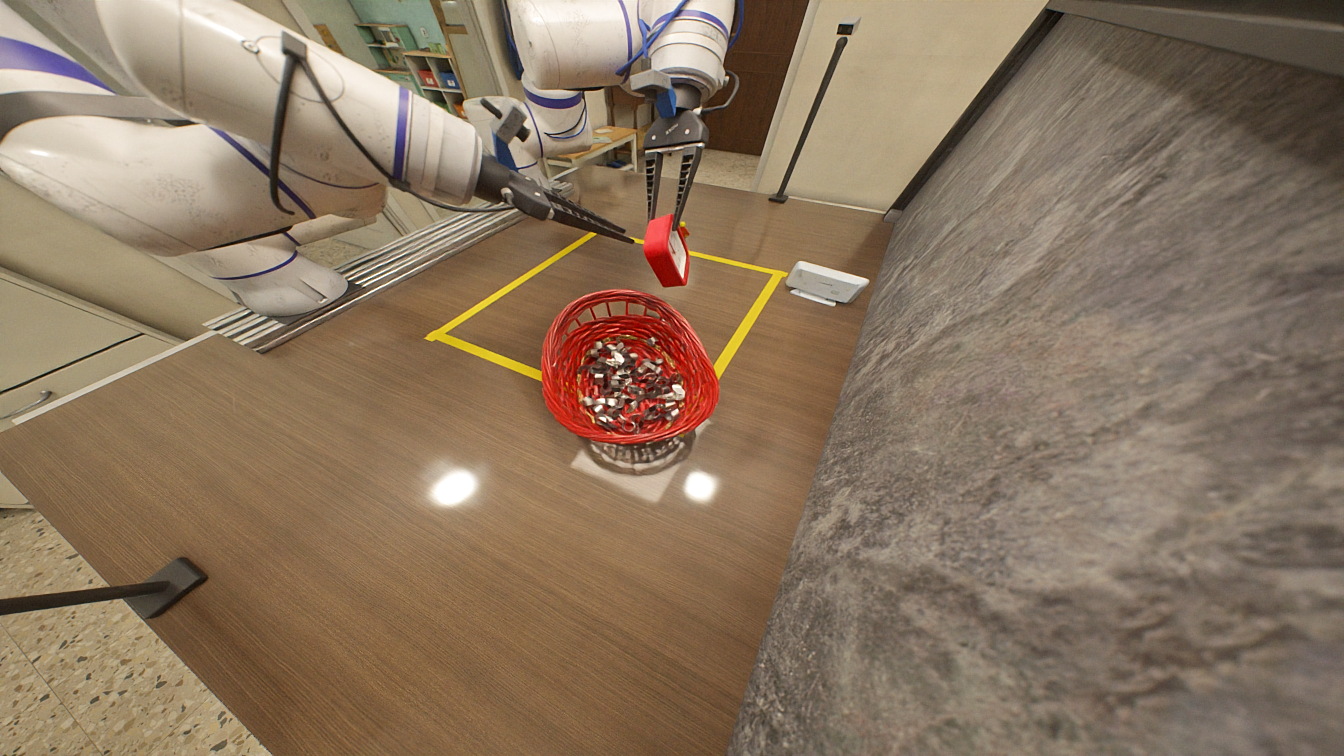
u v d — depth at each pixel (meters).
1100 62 0.403
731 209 1.128
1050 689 0.140
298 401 0.602
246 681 0.358
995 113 0.700
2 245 0.990
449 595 0.409
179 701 0.845
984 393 0.273
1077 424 0.190
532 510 0.476
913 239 0.743
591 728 0.336
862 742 0.203
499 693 0.352
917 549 0.247
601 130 2.752
